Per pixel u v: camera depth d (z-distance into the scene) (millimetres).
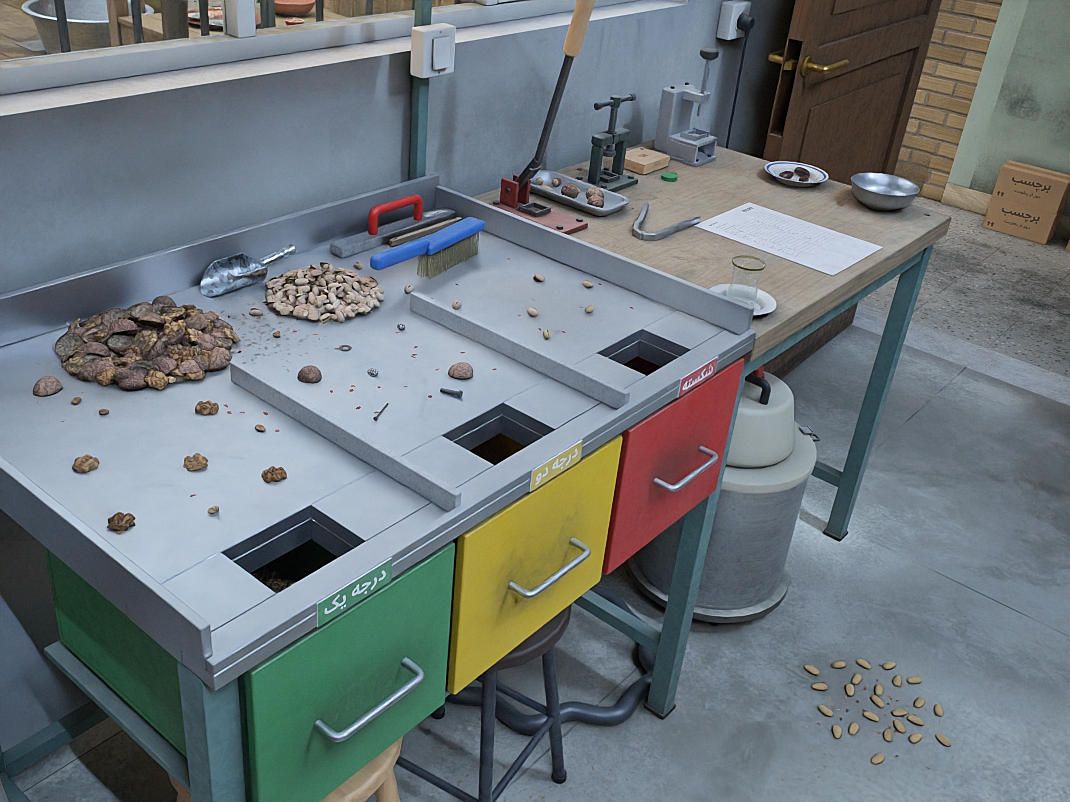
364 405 1386
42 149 1419
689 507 1729
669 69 2541
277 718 1071
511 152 2194
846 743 2091
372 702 1200
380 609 1139
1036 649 2379
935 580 2558
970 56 4723
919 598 2494
